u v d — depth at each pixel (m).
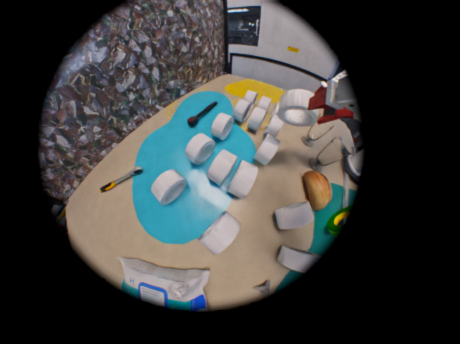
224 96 0.656
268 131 0.362
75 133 0.296
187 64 0.592
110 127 0.439
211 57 0.698
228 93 0.678
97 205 0.312
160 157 0.427
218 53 0.721
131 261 0.174
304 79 0.755
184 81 0.660
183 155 0.418
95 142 0.400
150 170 0.395
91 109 0.321
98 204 0.315
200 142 0.313
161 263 0.197
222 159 0.270
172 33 0.388
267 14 0.497
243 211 0.270
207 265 0.190
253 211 0.265
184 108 0.623
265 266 0.160
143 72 0.427
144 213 0.296
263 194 0.288
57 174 0.253
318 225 0.176
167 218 0.283
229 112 0.545
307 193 0.251
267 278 0.134
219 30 0.565
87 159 0.390
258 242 0.208
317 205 0.189
